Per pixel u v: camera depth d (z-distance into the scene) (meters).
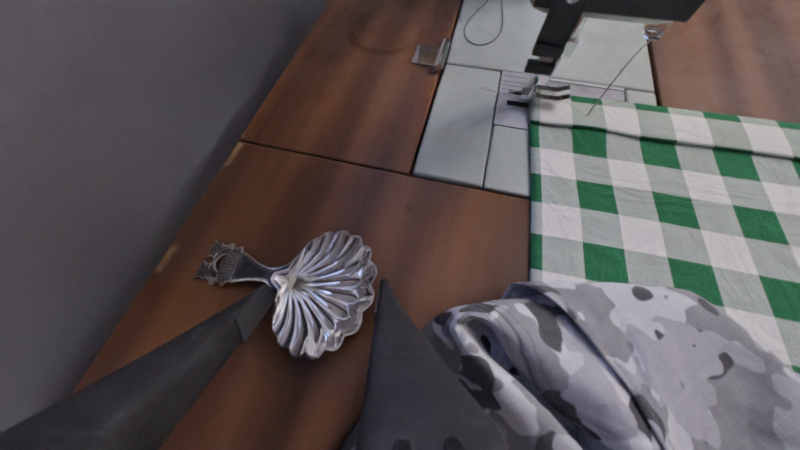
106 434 0.072
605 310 0.129
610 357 0.116
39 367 0.159
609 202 0.179
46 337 0.159
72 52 0.143
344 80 0.238
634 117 0.206
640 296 0.134
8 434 0.073
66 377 0.173
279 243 0.175
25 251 0.143
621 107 0.212
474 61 0.244
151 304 0.161
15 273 0.141
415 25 0.269
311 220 0.181
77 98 0.149
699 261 0.161
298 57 0.253
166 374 0.091
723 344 0.125
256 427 0.134
